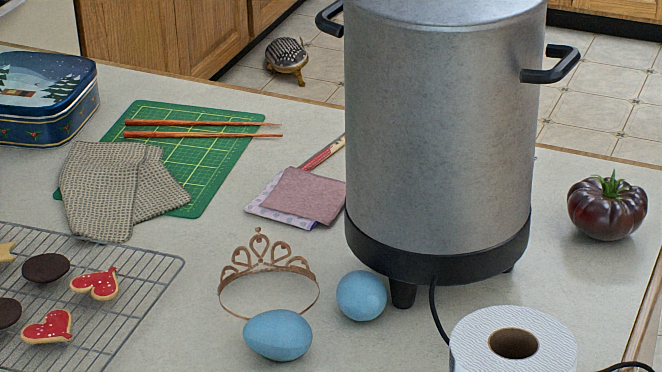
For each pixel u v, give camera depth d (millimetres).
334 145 1781
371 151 1347
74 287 1463
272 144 1798
